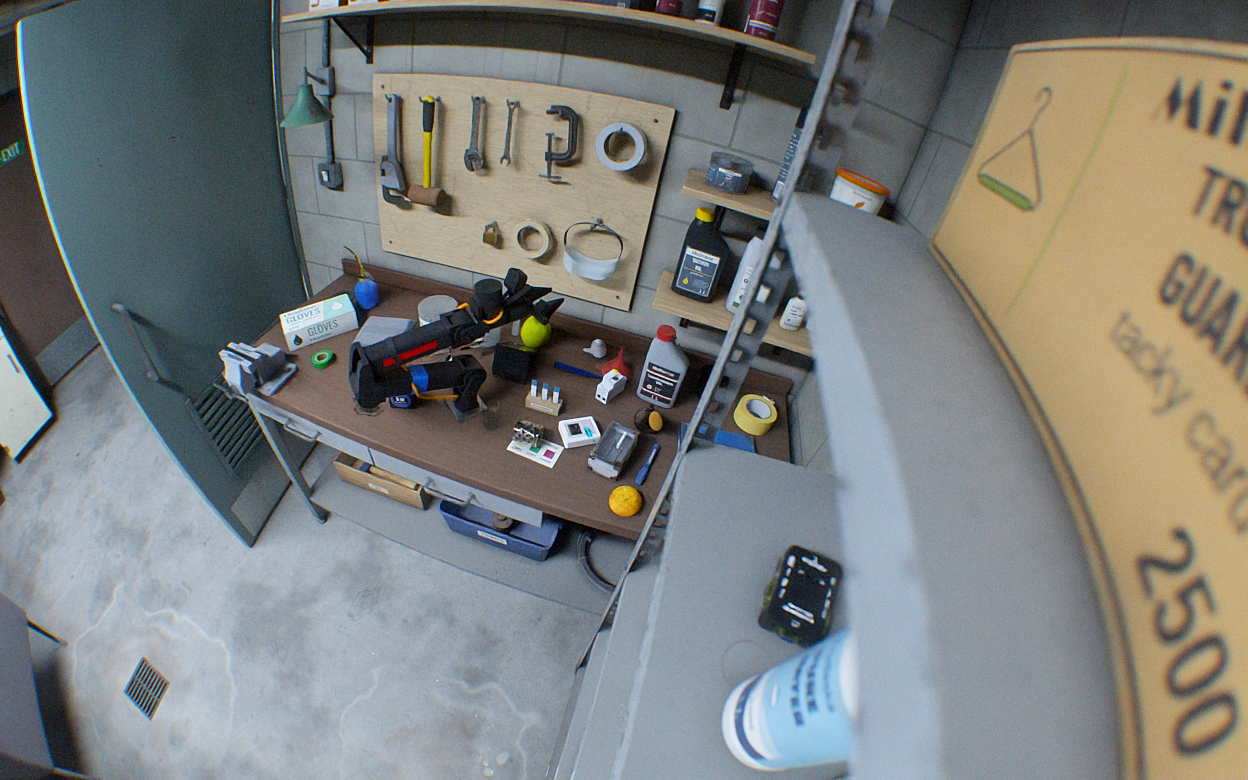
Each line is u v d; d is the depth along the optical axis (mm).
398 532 1491
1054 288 134
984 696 57
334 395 1042
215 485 1198
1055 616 71
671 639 352
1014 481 108
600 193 1104
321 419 979
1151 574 57
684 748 280
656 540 723
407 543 1469
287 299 1481
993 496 101
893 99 791
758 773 266
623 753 275
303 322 1128
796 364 1324
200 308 1030
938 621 71
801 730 202
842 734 174
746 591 398
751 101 890
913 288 211
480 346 1238
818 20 727
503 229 1229
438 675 1300
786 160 880
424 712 1187
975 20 572
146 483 1415
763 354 1330
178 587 1166
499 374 1194
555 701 1322
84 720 537
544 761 1150
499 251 1280
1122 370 89
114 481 1335
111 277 657
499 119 1019
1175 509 56
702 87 895
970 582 79
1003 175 189
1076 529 95
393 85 987
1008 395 148
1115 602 66
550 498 960
